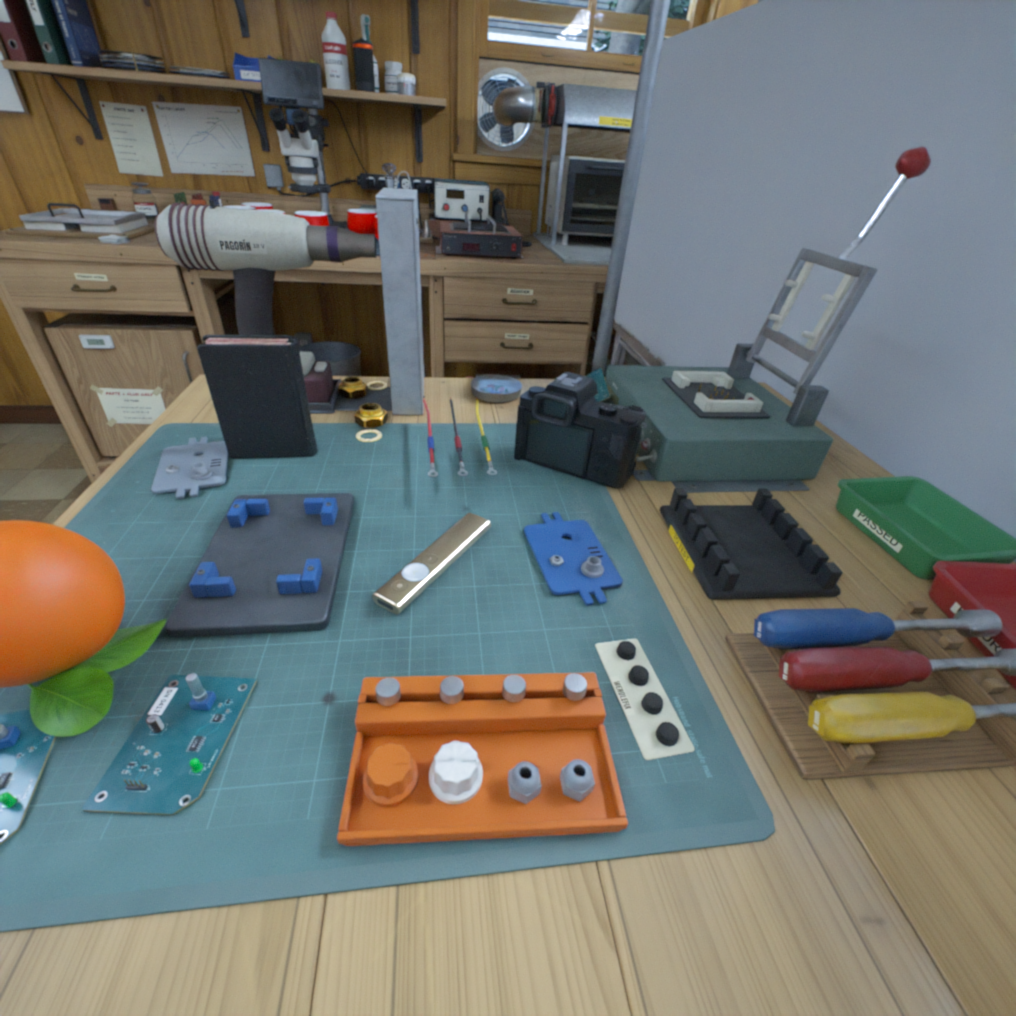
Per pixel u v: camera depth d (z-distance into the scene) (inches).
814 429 23.17
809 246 31.68
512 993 8.67
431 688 12.47
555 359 71.86
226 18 67.36
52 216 59.37
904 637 15.32
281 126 59.34
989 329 21.90
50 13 60.55
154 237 62.86
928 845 11.02
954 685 13.79
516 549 18.15
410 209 21.16
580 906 9.73
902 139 25.39
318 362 26.80
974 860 10.83
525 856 10.29
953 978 9.19
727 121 39.27
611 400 27.89
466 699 12.61
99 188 75.45
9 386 90.81
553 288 66.21
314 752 11.74
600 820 10.57
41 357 64.31
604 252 72.51
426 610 15.52
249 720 12.28
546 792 11.20
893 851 10.87
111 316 67.91
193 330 66.07
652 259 52.64
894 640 15.42
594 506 20.68
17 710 12.11
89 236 59.83
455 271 63.20
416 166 79.53
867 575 18.34
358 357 83.11
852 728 11.46
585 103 65.51
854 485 21.37
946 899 10.20
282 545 16.95
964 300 22.85
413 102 67.87
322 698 12.88
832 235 29.91
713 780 11.80
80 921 9.02
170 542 17.29
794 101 32.38
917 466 25.37
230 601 14.81
